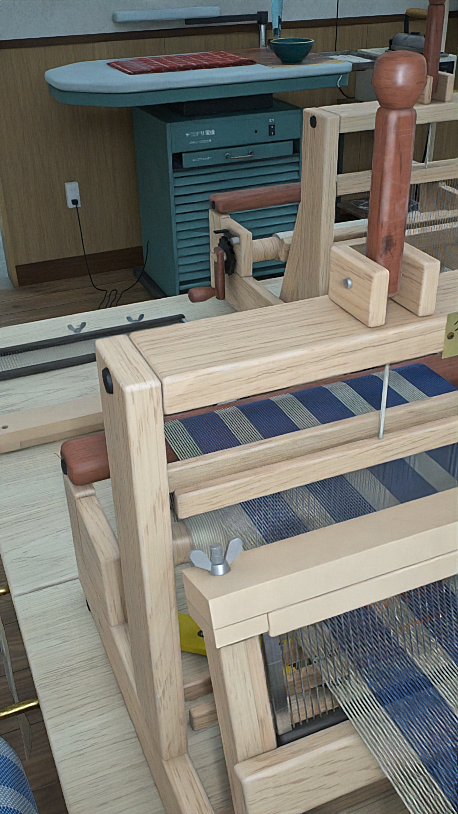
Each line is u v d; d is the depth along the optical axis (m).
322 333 0.393
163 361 0.371
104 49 2.959
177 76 2.505
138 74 2.560
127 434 0.366
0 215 3.127
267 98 2.783
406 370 0.725
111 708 0.616
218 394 0.371
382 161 0.374
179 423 0.655
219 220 1.211
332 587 0.390
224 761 0.574
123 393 0.354
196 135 2.676
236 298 1.216
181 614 0.688
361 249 1.000
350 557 0.391
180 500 0.410
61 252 3.271
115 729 0.599
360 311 0.400
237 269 1.186
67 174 3.128
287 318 0.409
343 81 2.712
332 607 0.392
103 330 1.182
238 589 0.373
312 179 0.910
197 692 0.527
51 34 2.864
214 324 0.405
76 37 2.895
